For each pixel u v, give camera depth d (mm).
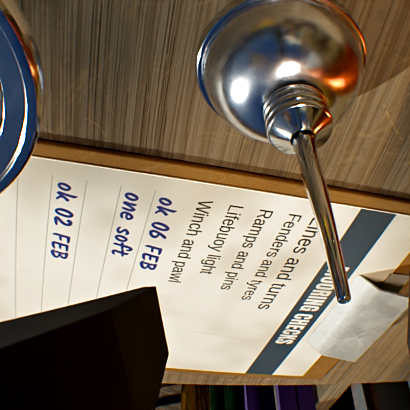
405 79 253
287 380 483
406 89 257
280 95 209
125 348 55
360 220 319
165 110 261
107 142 274
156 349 66
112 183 287
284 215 312
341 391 634
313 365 456
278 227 319
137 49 236
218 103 232
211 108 254
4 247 321
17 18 91
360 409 591
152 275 347
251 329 402
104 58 238
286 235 325
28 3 216
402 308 364
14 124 107
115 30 228
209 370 448
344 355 412
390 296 356
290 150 214
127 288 356
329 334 401
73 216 304
